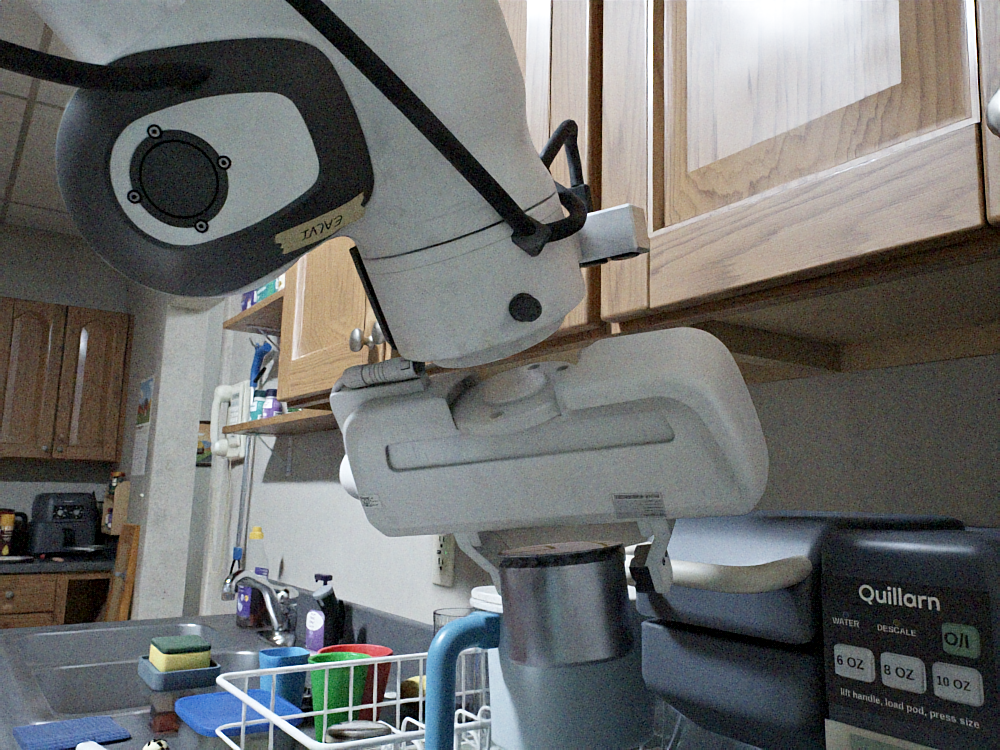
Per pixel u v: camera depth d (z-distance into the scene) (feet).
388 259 1.039
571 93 2.317
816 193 1.606
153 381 11.846
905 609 1.155
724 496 1.097
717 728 1.468
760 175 1.753
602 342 1.208
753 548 1.413
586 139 2.238
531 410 1.125
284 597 5.661
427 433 1.243
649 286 1.974
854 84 1.568
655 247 1.964
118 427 13.398
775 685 1.315
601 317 2.105
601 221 1.409
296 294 4.084
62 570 11.775
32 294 13.803
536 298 1.046
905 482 2.470
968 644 1.077
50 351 12.917
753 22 1.793
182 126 0.888
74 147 0.916
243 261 0.961
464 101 0.959
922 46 1.475
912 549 1.160
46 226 13.778
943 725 1.099
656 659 1.531
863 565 1.213
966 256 1.423
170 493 11.263
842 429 2.659
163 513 11.184
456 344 1.050
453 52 0.945
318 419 5.371
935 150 1.418
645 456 1.119
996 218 1.324
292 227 0.945
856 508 2.590
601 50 2.295
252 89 0.884
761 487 1.085
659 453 1.109
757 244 1.711
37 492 13.517
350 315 3.487
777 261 1.664
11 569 11.433
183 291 0.996
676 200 1.948
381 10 0.916
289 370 4.040
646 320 2.056
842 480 2.640
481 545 1.359
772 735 1.341
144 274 0.973
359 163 0.950
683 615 1.486
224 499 8.334
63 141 0.930
